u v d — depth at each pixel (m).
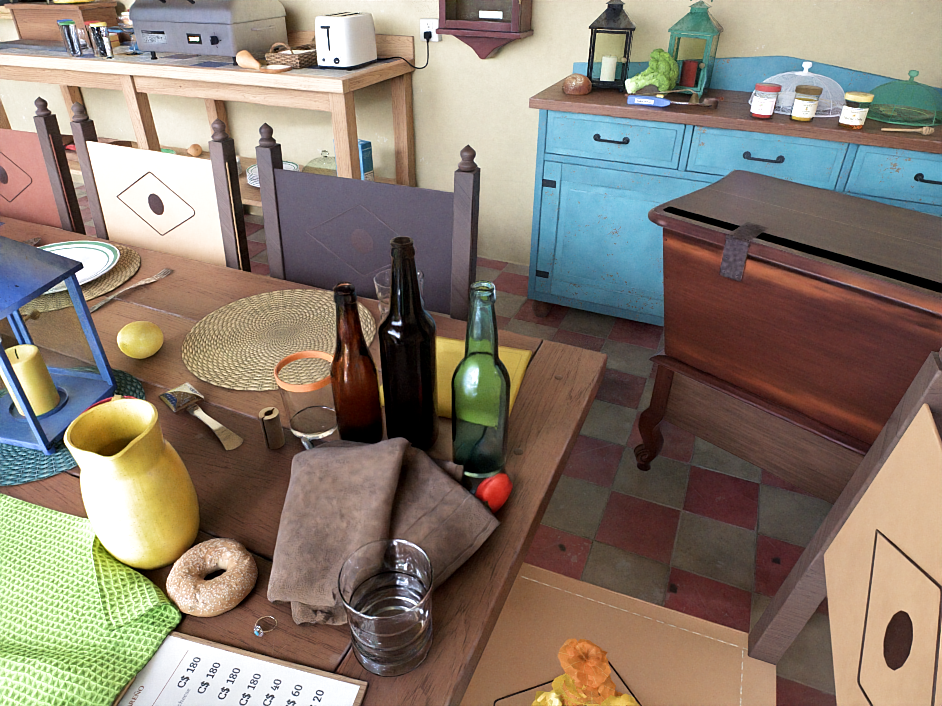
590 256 2.344
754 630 0.894
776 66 2.162
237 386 0.914
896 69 2.043
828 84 1.920
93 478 0.575
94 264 1.247
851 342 1.260
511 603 0.963
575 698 0.545
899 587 0.547
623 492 1.771
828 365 1.320
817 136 1.813
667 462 1.874
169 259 1.292
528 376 0.948
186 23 2.495
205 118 3.351
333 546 0.634
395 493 0.701
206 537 0.687
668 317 1.564
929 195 1.792
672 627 0.929
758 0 2.104
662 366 1.643
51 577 0.634
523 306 2.677
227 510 0.720
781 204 1.503
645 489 1.781
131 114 2.805
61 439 0.815
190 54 2.828
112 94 3.538
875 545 0.617
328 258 1.278
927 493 0.549
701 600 1.476
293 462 0.722
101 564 0.614
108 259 1.250
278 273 1.337
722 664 0.879
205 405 0.884
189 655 0.565
